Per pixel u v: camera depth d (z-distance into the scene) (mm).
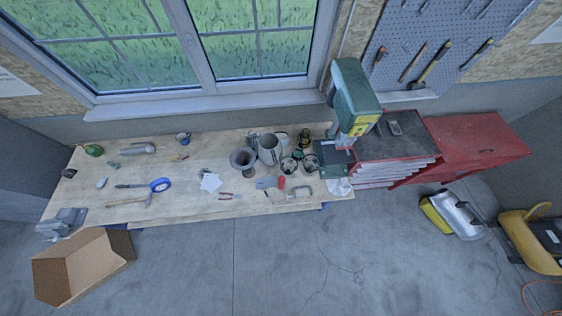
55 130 1367
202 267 1856
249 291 1760
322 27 928
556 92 1582
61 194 1309
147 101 1260
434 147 1406
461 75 1258
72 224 1193
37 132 1357
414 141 1433
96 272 1839
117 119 1220
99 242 1968
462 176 1994
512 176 2009
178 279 1810
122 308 1706
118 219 1226
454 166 1564
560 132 1652
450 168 1604
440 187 2237
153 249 1936
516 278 1798
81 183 1348
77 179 1363
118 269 1767
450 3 848
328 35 988
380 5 846
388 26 912
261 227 2032
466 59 1141
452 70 1209
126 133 1481
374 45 994
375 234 1992
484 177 2275
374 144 1422
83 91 1144
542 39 1093
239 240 1972
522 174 1927
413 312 1680
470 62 1131
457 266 1848
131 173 1383
